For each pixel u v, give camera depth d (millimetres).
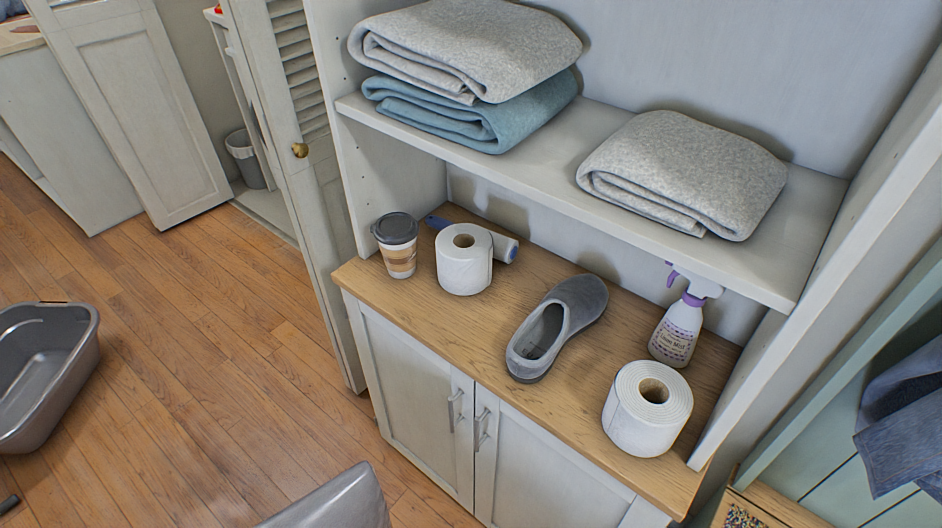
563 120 752
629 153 594
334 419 1653
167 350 1861
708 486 1215
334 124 834
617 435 737
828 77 588
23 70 1887
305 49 963
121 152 2050
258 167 2506
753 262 527
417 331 915
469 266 919
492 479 1106
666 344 829
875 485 644
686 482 714
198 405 1694
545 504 1008
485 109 648
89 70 1844
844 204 564
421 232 1117
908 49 530
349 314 1110
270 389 1737
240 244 2289
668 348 830
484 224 1136
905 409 628
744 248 543
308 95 1027
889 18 526
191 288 2090
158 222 2303
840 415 828
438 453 1277
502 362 864
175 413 1673
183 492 1485
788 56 602
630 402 696
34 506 1459
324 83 786
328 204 1200
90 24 1780
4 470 1537
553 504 982
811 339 821
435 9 730
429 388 1066
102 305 2025
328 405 1691
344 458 1557
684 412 684
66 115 2053
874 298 721
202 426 1638
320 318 1967
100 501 1468
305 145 1027
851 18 546
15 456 1569
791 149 656
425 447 1321
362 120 784
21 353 1801
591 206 599
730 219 528
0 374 1726
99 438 1611
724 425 634
